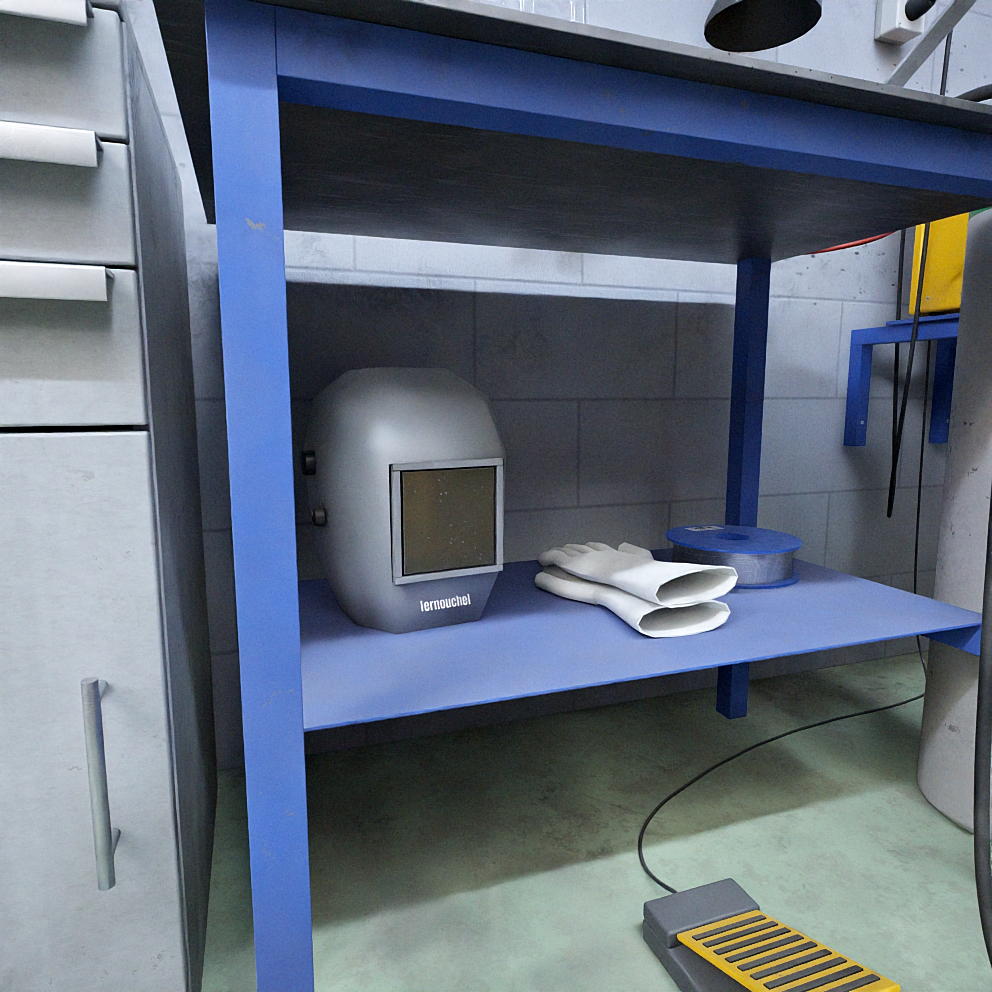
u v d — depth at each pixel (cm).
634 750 116.7
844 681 144.8
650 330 126.1
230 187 41.8
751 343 118.4
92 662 53.6
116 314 51.1
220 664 108.1
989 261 87.9
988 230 88.0
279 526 45.4
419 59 44.5
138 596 54.1
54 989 55.8
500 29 44.1
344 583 78.4
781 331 136.0
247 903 81.5
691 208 86.3
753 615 84.4
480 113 47.6
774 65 50.0
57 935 55.3
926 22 138.1
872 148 57.6
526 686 63.8
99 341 50.9
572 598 89.9
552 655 71.4
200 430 102.7
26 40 47.1
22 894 54.1
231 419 43.5
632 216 90.1
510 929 77.5
